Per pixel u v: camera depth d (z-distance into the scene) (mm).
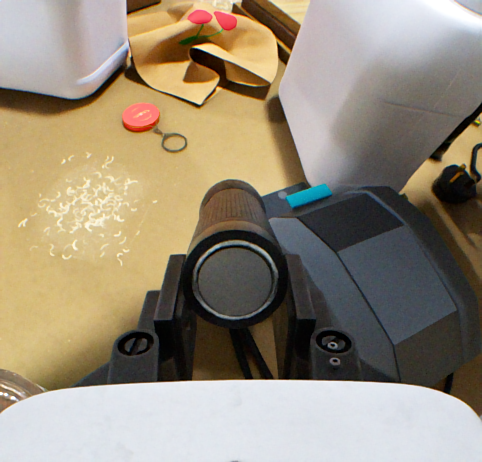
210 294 106
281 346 122
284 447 64
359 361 99
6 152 314
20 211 322
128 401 68
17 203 321
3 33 208
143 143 348
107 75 314
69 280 336
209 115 362
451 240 423
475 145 435
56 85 290
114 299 346
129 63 340
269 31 350
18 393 211
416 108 236
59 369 335
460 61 183
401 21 166
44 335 332
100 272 342
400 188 367
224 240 96
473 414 73
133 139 345
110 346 345
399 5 159
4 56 241
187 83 354
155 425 65
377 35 185
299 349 108
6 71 264
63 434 63
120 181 344
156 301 118
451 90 213
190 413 67
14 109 312
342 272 275
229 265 101
